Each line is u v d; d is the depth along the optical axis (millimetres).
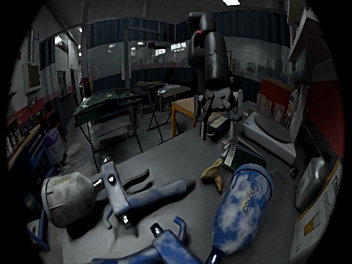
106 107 993
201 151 338
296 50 230
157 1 2926
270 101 785
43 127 1114
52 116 1439
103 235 125
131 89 1658
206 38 273
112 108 1044
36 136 580
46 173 797
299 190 122
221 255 86
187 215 182
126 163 290
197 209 191
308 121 312
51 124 1470
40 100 974
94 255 86
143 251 101
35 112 783
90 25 1448
